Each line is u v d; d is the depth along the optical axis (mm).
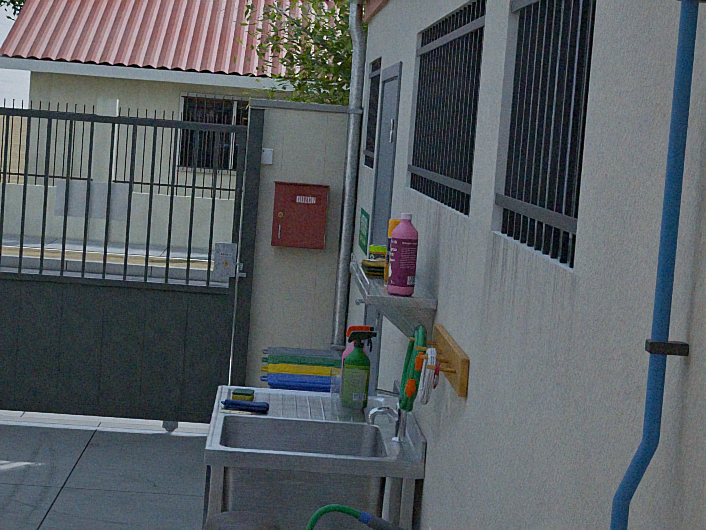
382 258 5997
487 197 4048
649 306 2268
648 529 2184
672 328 2132
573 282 2838
